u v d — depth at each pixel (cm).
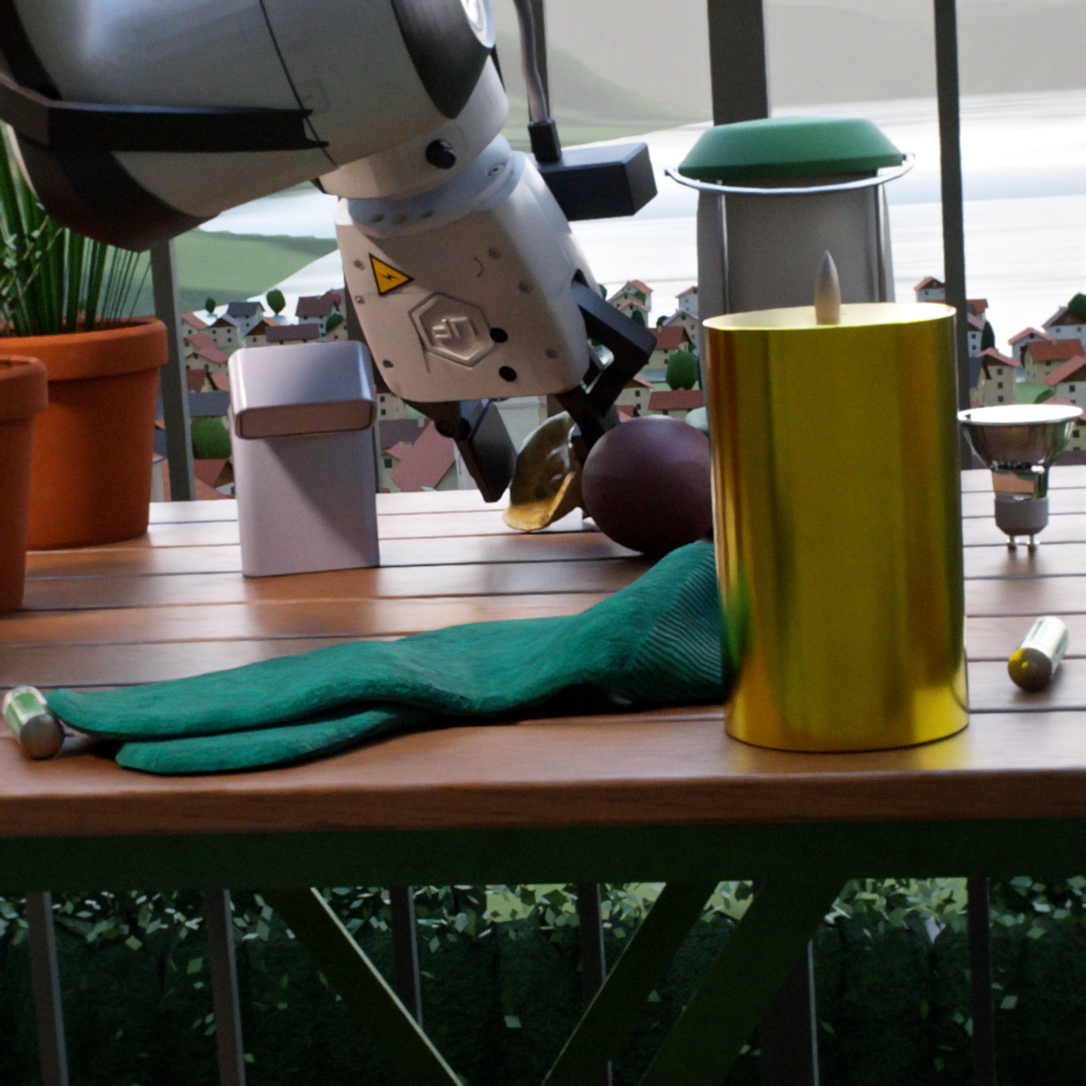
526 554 116.4
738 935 85.5
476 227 112.0
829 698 77.9
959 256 143.0
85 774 81.4
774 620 78.2
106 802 79.4
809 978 150.2
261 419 111.1
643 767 77.9
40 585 116.2
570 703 86.9
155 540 127.0
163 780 80.0
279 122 97.2
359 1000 133.0
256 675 87.6
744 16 141.7
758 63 142.0
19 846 85.9
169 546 125.2
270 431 112.0
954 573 79.0
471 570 113.2
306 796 78.4
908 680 78.0
